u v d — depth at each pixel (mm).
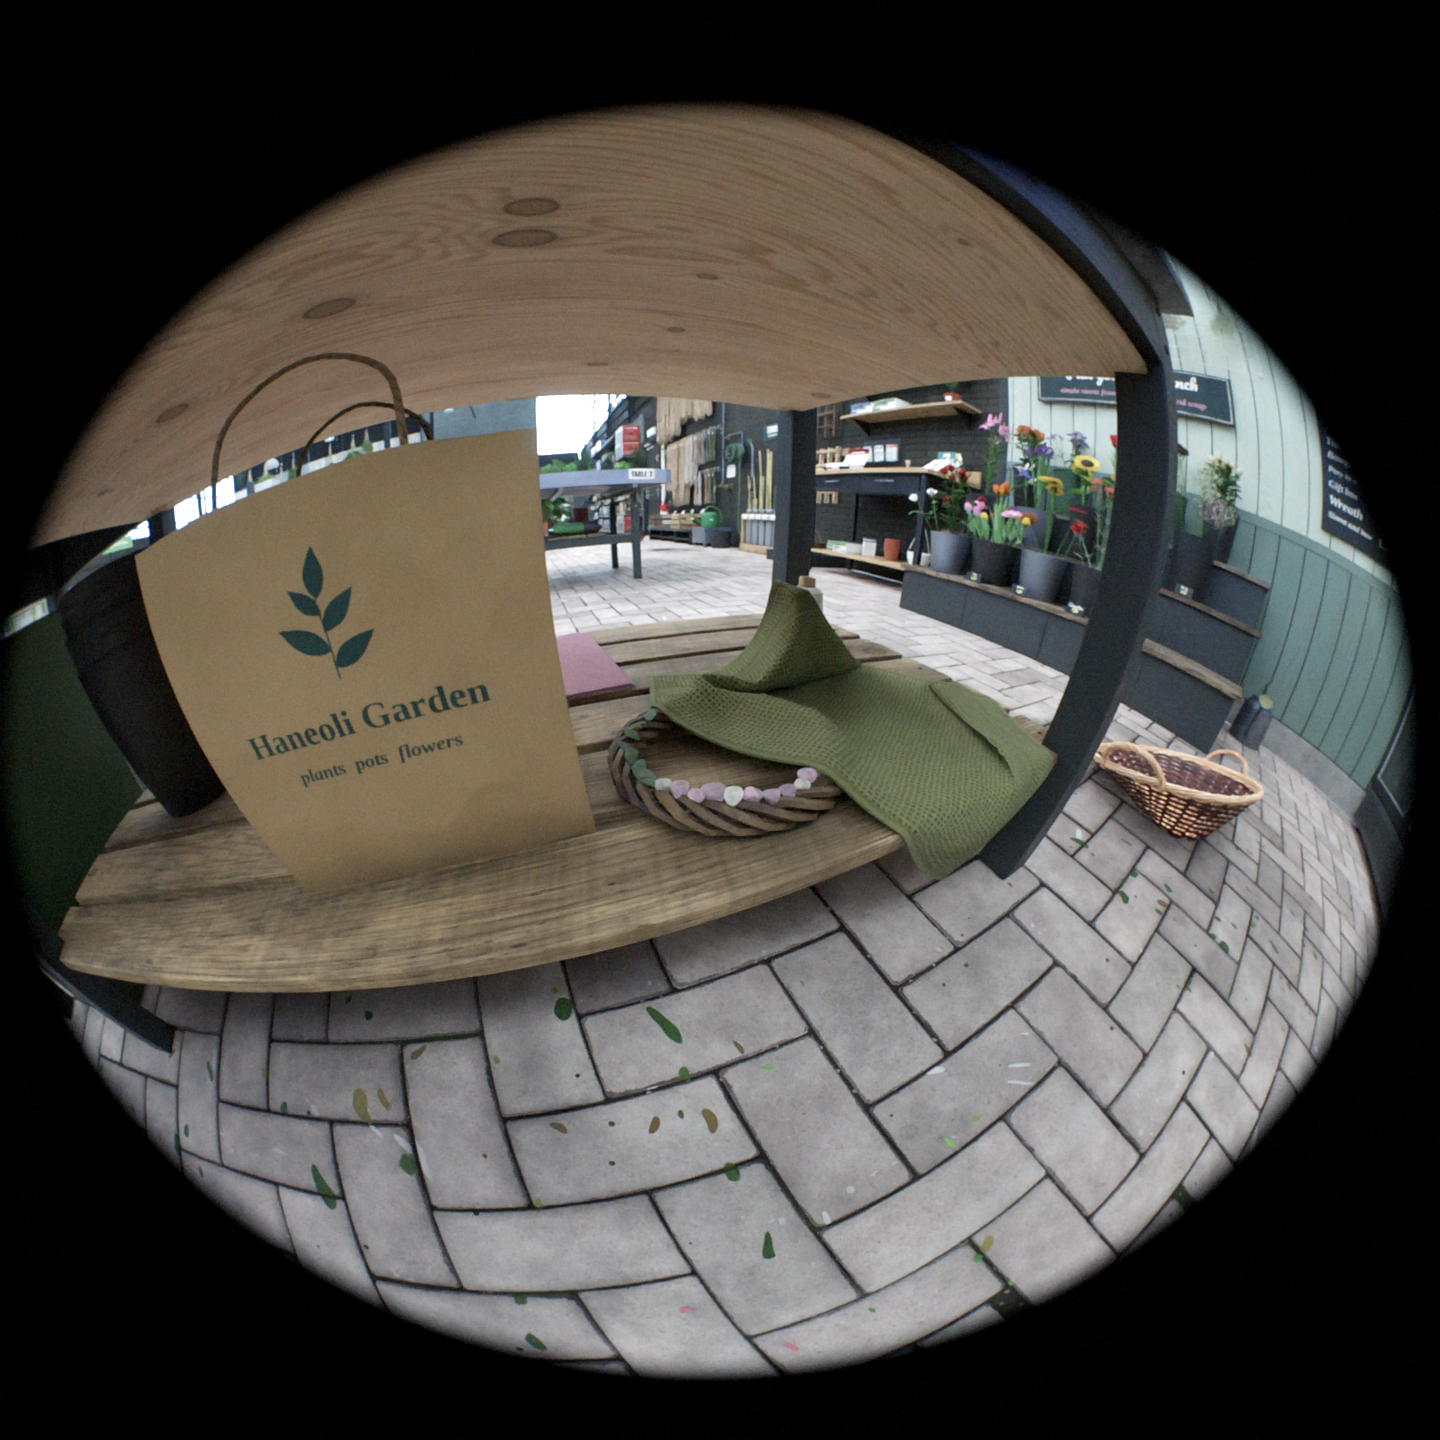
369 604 155
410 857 238
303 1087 179
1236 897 315
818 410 2815
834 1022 338
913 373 337
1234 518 538
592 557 4216
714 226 100
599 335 281
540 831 276
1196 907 339
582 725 436
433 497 143
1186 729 810
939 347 245
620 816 322
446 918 217
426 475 136
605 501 10514
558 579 2803
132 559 110
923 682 545
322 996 292
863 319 223
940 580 1717
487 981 366
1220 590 768
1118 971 307
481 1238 101
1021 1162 147
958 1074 260
